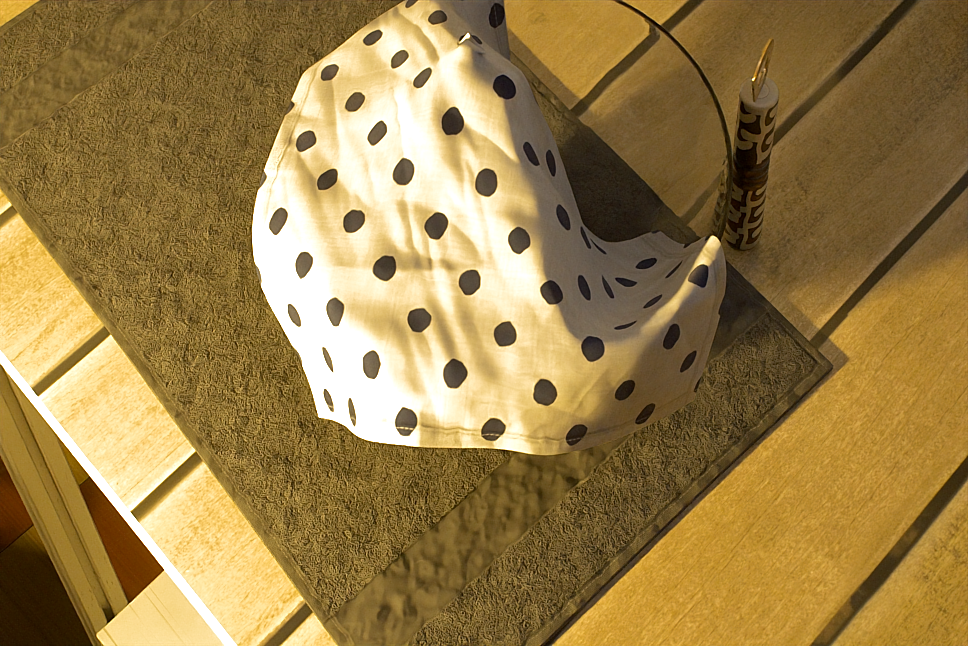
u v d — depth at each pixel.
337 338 0.830
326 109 0.893
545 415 0.806
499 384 0.797
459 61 0.849
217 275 1.026
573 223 0.849
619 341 0.803
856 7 1.128
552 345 0.798
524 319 0.807
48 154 1.088
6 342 1.012
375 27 0.924
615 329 0.820
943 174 1.045
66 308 1.024
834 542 0.908
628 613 0.892
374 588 0.903
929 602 0.886
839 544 0.907
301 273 0.843
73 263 1.037
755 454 0.941
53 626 1.888
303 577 0.909
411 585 0.903
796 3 1.133
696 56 1.111
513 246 0.826
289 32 1.138
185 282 1.025
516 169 0.838
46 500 1.442
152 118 1.101
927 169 1.048
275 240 0.861
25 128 1.102
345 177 0.861
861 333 0.983
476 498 0.930
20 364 1.003
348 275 0.831
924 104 1.078
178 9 1.156
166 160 1.080
